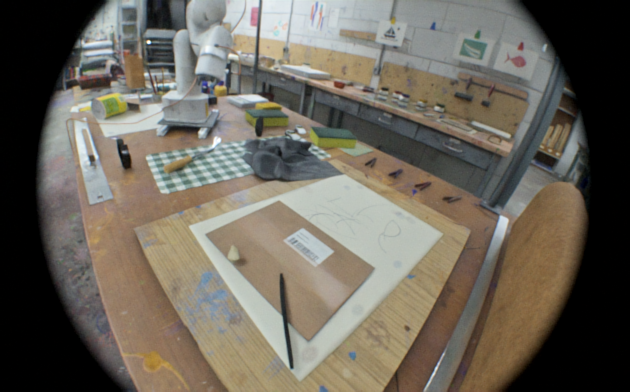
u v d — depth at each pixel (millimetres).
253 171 629
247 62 2951
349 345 285
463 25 1822
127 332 255
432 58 2082
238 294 319
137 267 334
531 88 1625
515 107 1741
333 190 593
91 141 622
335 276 368
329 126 3058
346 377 252
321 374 251
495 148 1424
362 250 431
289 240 417
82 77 1535
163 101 747
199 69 622
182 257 353
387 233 484
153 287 314
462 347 300
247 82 4154
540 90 1579
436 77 2106
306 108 3349
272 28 3373
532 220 441
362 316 321
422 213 571
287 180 598
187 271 335
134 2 4398
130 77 1520
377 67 2432
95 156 560
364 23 2424
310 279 356
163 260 341
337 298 336
